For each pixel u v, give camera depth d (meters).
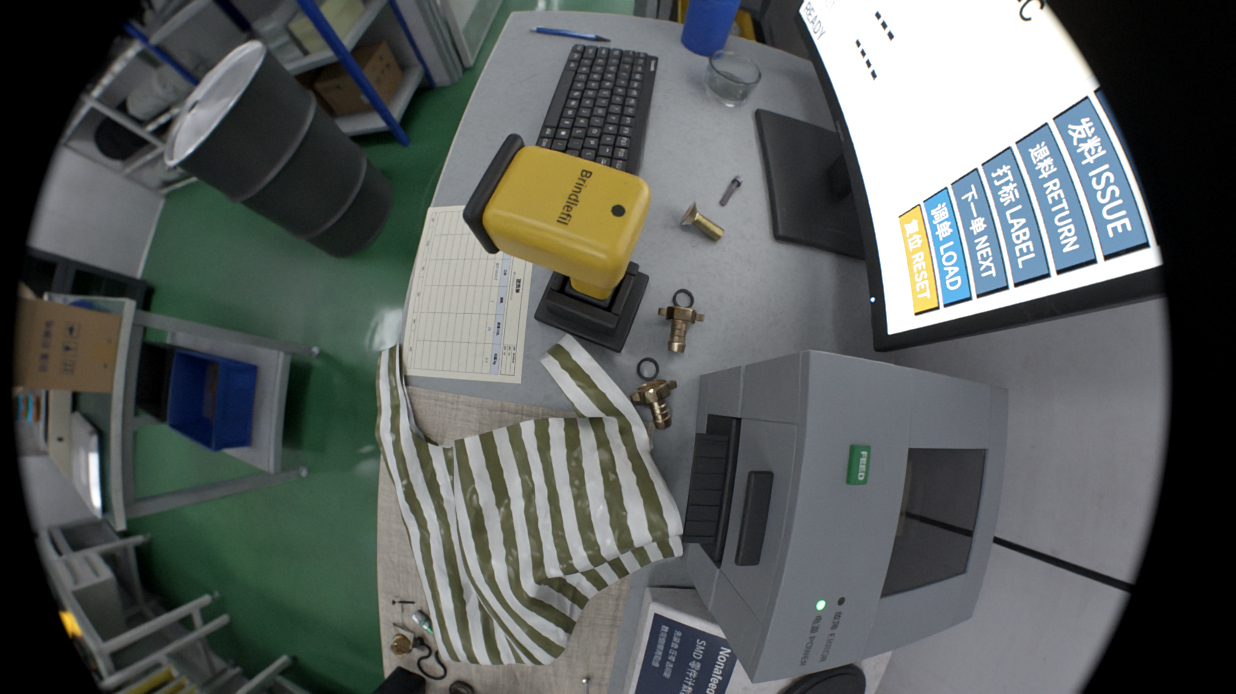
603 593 0.291
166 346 0.716
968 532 0.136
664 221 0.319
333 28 0.568
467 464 0.253
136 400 0.717
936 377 0.137
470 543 0.247
